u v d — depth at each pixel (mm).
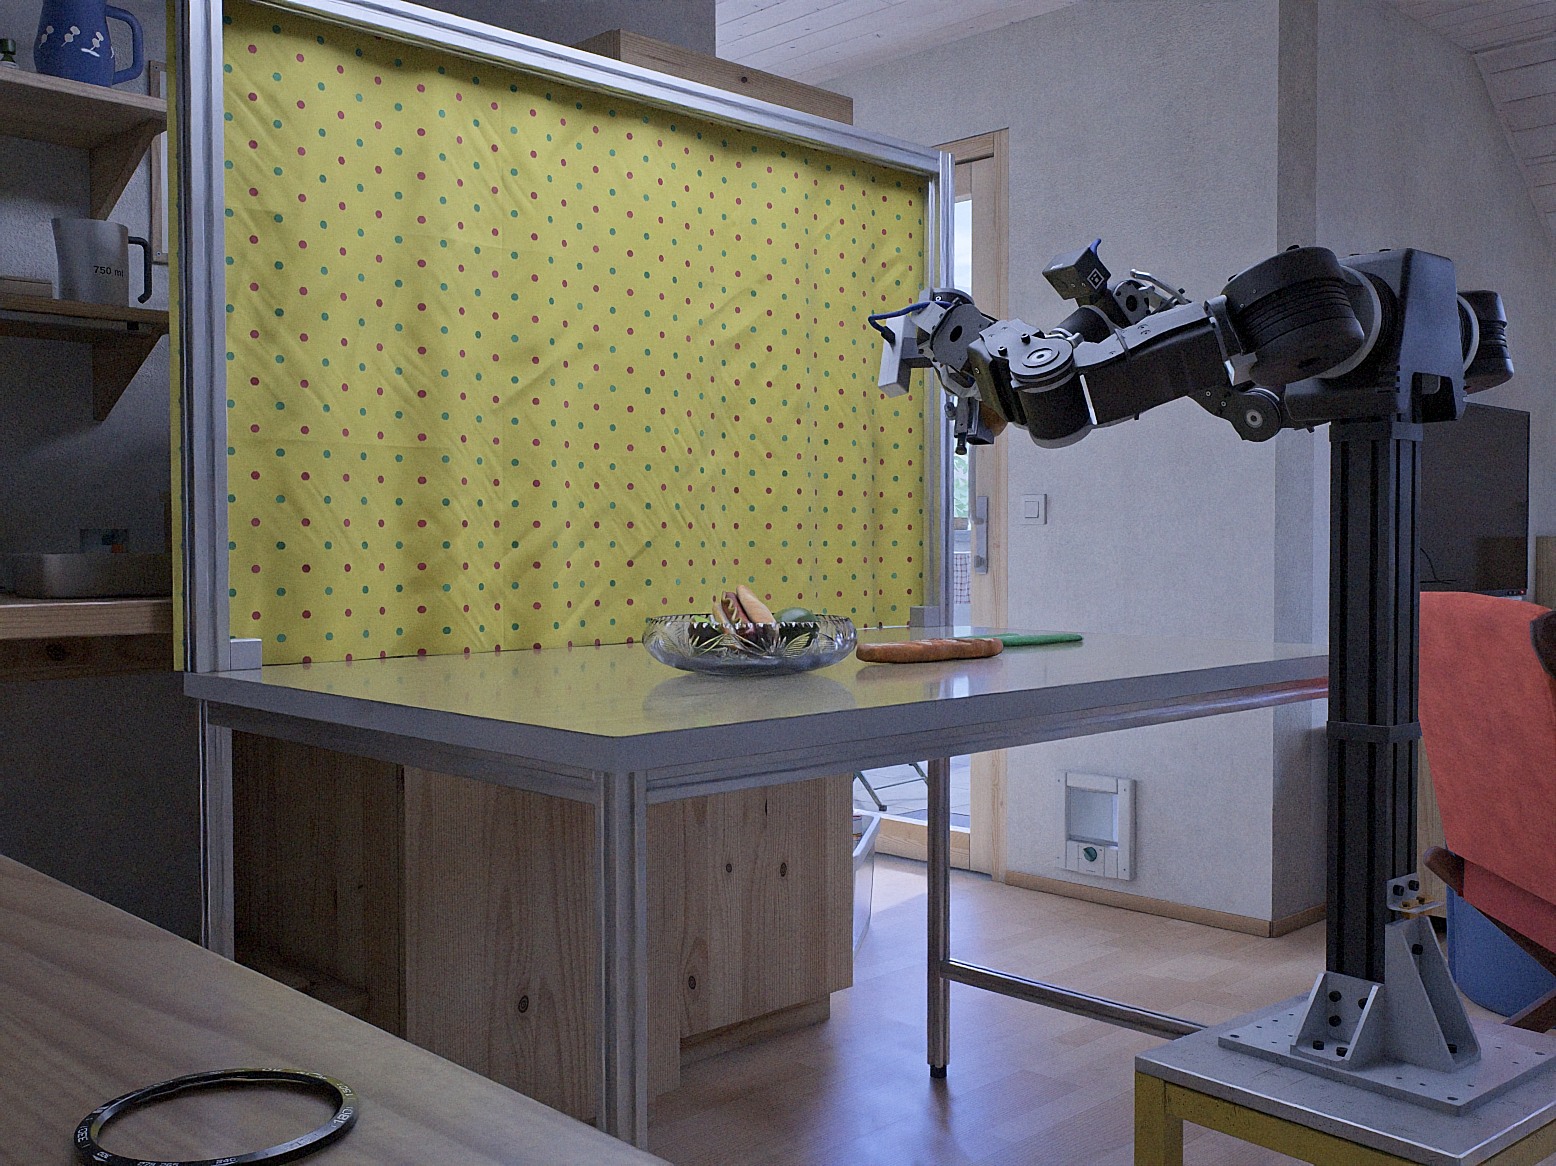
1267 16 3599
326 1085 279
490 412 2078
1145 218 3851
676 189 2295
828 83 4646
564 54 2081
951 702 1454
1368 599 1415
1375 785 1422
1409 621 1426
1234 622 3696
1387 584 1400
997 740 1522
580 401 2183
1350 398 1376
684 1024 2668
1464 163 4368
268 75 1841
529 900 2213
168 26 1767
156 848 2427
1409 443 1419
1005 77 4160
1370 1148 1265
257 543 1853
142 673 2365
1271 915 3641
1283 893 3682
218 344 1750
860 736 1365
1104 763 3975
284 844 2326
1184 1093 1405
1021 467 4149
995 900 4026
